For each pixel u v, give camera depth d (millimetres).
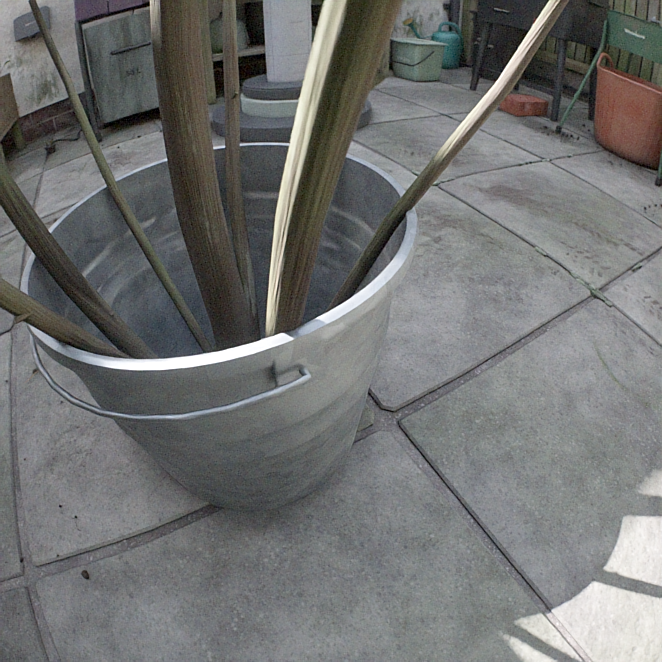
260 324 554
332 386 285
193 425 253
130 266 419
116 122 1521
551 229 808
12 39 1155
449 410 495
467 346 570
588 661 271
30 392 502
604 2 1172
